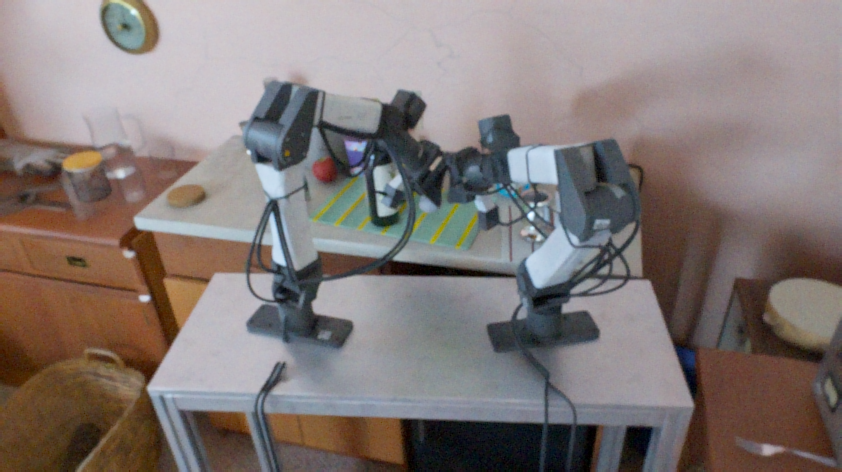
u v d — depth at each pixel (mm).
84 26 1924
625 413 1028
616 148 880
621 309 1208
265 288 1306
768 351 1278
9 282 1974
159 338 1916
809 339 1257
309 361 1123
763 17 1444
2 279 1975
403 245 1099
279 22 1755
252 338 1179
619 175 867
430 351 1132
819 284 1374
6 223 1804
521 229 1440
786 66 1487
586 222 842
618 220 862
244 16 1772
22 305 2023
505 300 1244
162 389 1080
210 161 1839
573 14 1547
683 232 1788
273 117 1013
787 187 1643
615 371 1074
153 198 1892
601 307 1216
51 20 1943
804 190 1635
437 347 1140
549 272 1024
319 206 1588
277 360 1128
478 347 1136
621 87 1613
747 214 1711
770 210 1688
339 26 1717
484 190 1252
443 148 1838
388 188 1310
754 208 1697
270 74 1851
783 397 1150
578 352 1116
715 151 1640
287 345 1159
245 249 1565
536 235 1410
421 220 1514
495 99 1717
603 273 1323
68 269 1864
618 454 1521
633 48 1554
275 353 1143
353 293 1281
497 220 1235
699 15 1476
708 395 1161
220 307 1259
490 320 1196
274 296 1088
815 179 1613
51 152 2092
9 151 2112
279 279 1140
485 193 1167
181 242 1609
